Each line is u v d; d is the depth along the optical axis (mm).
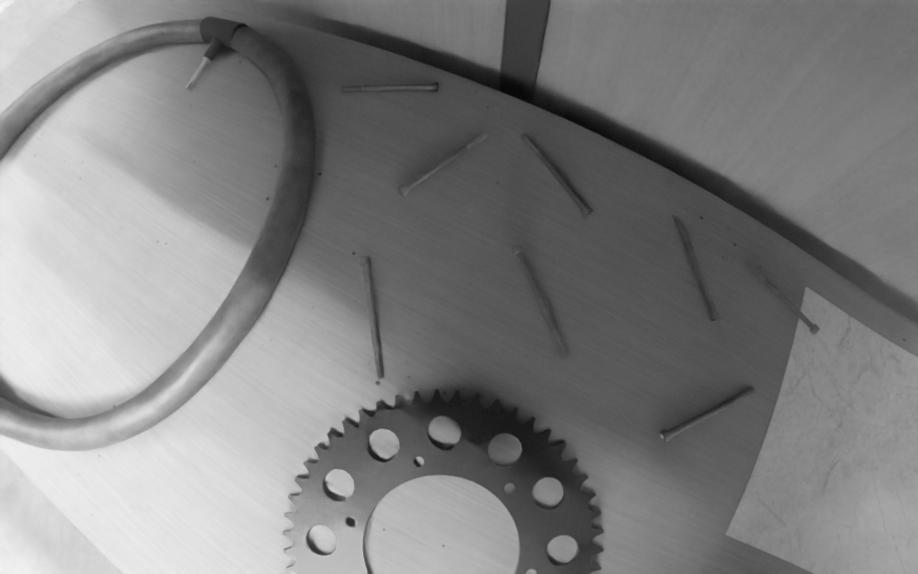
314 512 344
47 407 373
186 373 352
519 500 345
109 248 426
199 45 514
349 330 394
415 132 453
